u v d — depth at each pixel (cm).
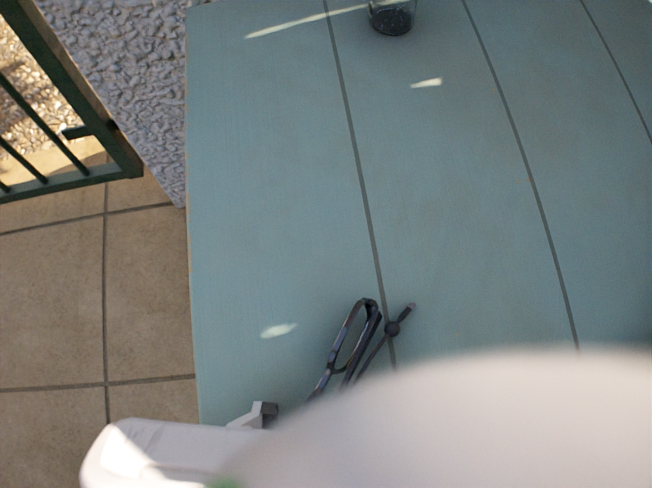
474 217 33.2
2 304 89.3
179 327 86.0
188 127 36.9
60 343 86.1
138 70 56.3
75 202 95.8
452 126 35.7
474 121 35.7
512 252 32.2
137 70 56.2
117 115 63.8
